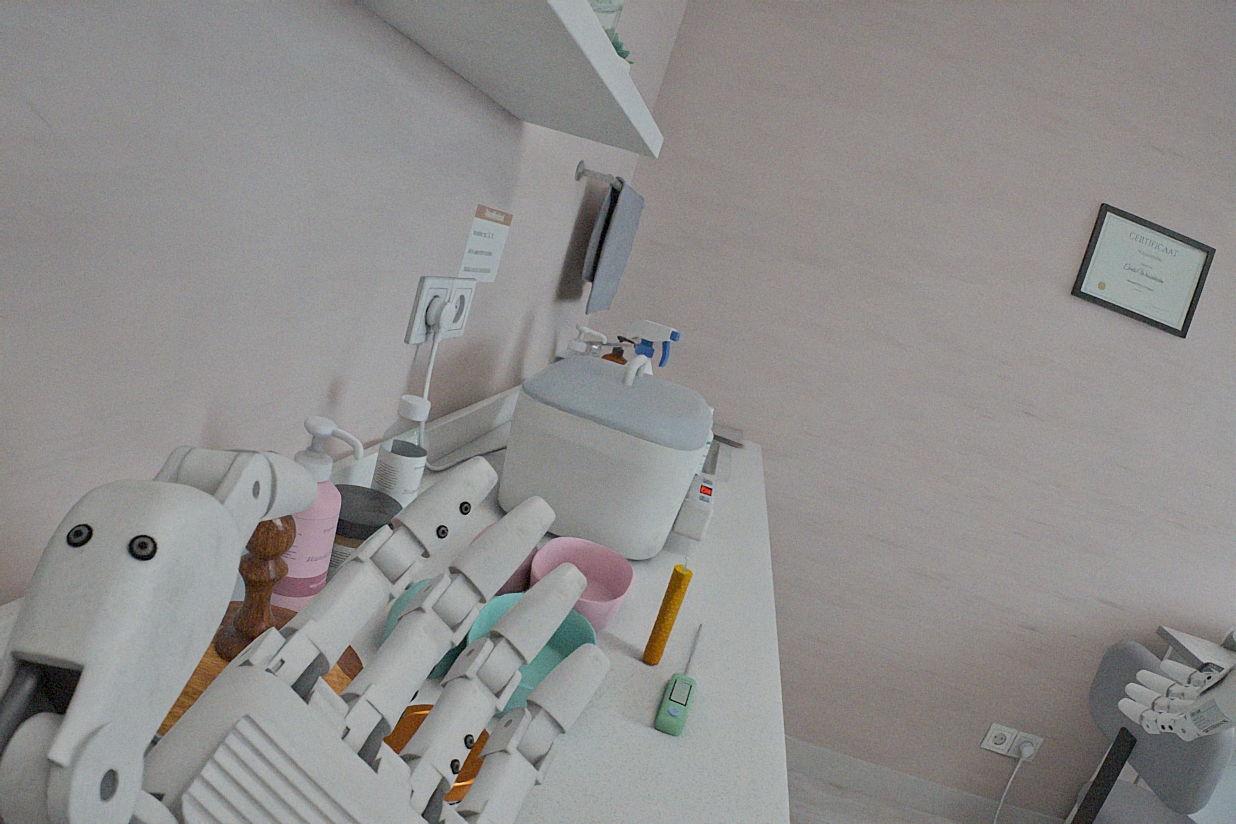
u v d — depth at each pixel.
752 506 1.308
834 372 1.835
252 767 0.104
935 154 1.712
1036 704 1.867
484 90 0.817
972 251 1.731
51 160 0.337
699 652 0.732
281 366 0.628
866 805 1.928
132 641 0.078
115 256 0.405
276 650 0.140
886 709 1.944
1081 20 1.594
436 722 0.165
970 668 1.886
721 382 1.889
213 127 0.449
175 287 0.467
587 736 0.548
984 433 1.791
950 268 1.747
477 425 1.170
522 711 0.186
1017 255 1.713
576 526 0.886
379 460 0.715
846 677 1.949
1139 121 1.606
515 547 0.198
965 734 1.915
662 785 0.516
